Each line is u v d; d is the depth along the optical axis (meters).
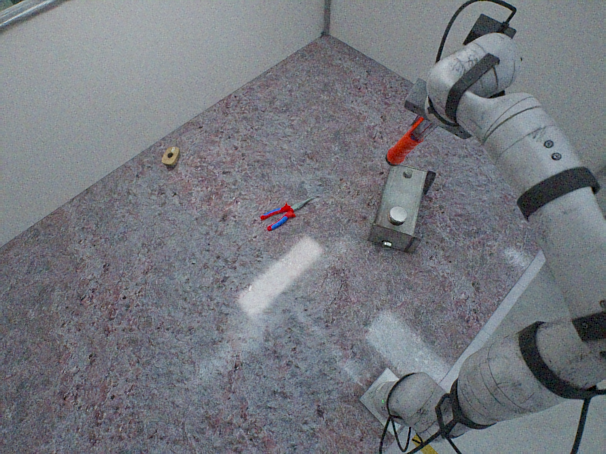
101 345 0.956
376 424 0.843
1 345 0.964
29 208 1.105
